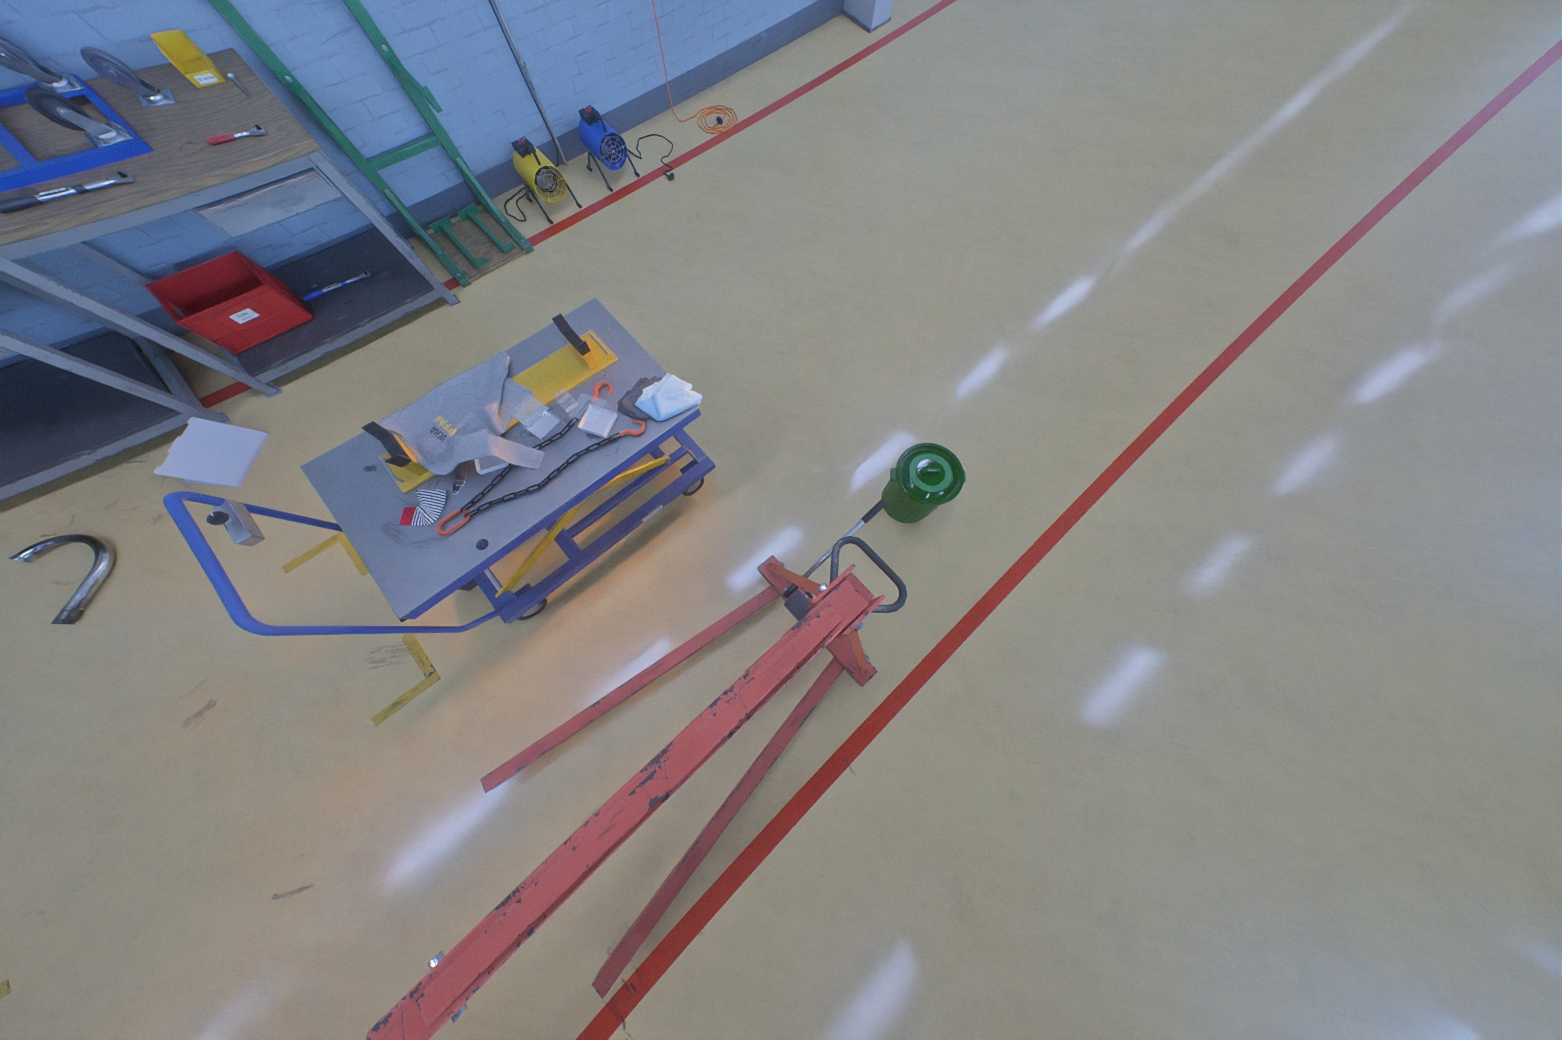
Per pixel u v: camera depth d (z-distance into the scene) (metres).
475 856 1.806
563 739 1.780
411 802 1.862
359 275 2.568
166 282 2.267
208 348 2.557
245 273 2.400
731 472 2.394
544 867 0.641
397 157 2.536
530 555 1.813
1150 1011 1.715
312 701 1.980
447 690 2.003
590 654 2.066
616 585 2.176
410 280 2.590
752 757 1.941
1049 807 1.910
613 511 2.303
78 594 2.073
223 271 2.350
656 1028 1.654
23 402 2.261
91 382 2.308
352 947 1.718
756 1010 1.675
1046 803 1.914
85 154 1.784
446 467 1.474
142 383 2.160
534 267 2.831
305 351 2.419
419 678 2.017
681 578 2.195
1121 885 1.831
